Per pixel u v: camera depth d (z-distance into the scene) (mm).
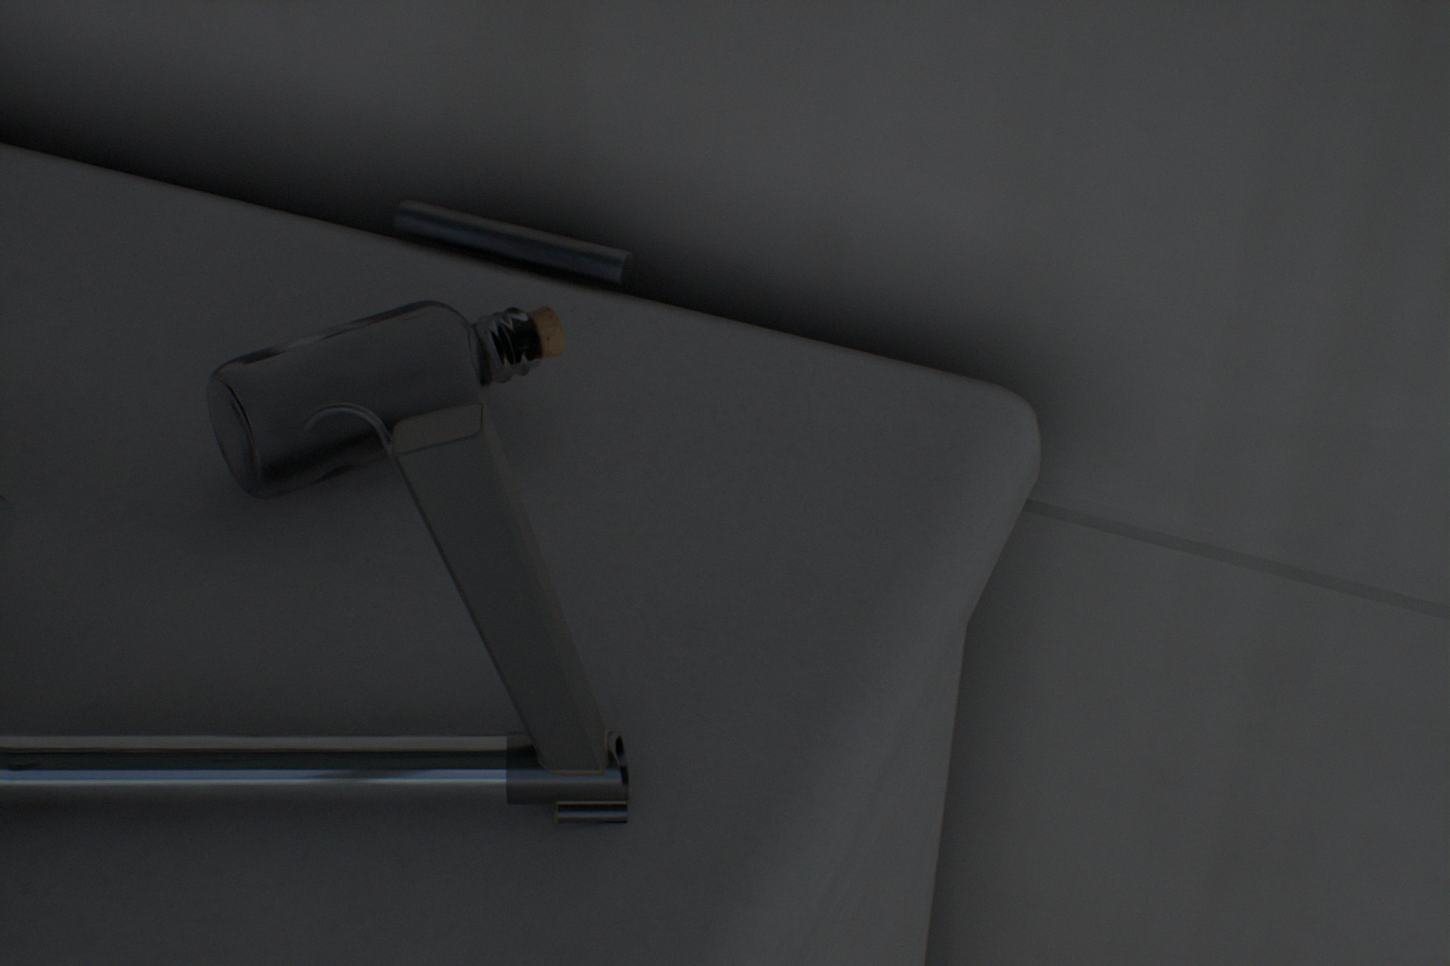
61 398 702
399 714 600
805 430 698
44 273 754
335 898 551
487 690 607
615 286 760
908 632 634
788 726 600
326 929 544
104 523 656
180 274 755
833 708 606
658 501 670
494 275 759
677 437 694
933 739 741
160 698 602
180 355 720
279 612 629
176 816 570
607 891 555
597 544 654
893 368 725
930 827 779
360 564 645
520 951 540
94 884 553
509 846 565
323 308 742
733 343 732
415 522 660
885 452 691
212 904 549
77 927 542
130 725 594
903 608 639
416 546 652
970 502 677
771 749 593
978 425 703
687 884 557
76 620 625
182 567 643
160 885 553
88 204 787
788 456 688
